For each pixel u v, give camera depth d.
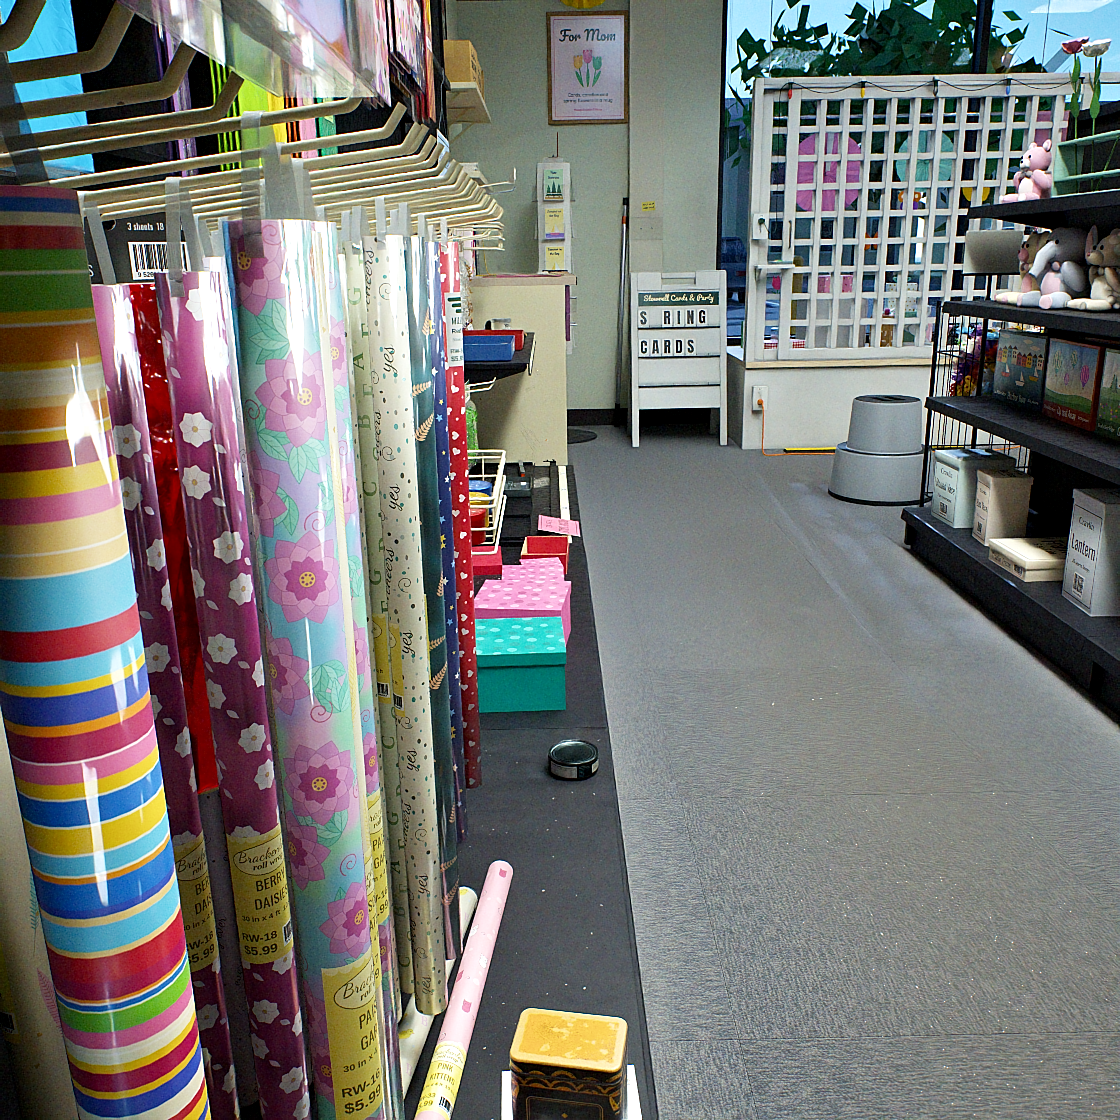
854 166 5.111
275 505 0.414
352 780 0.463
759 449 5.252
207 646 0.590
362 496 0.897
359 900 0.479
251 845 0.626
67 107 0.299
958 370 3.653
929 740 2.103
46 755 0.242
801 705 2.277
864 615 2.831
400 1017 1.053
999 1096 1.217
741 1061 1.277
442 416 1.188
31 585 0.230
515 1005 1.168
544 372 4.144
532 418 4.197
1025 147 4.873
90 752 0.244
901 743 2.092
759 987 1.405
